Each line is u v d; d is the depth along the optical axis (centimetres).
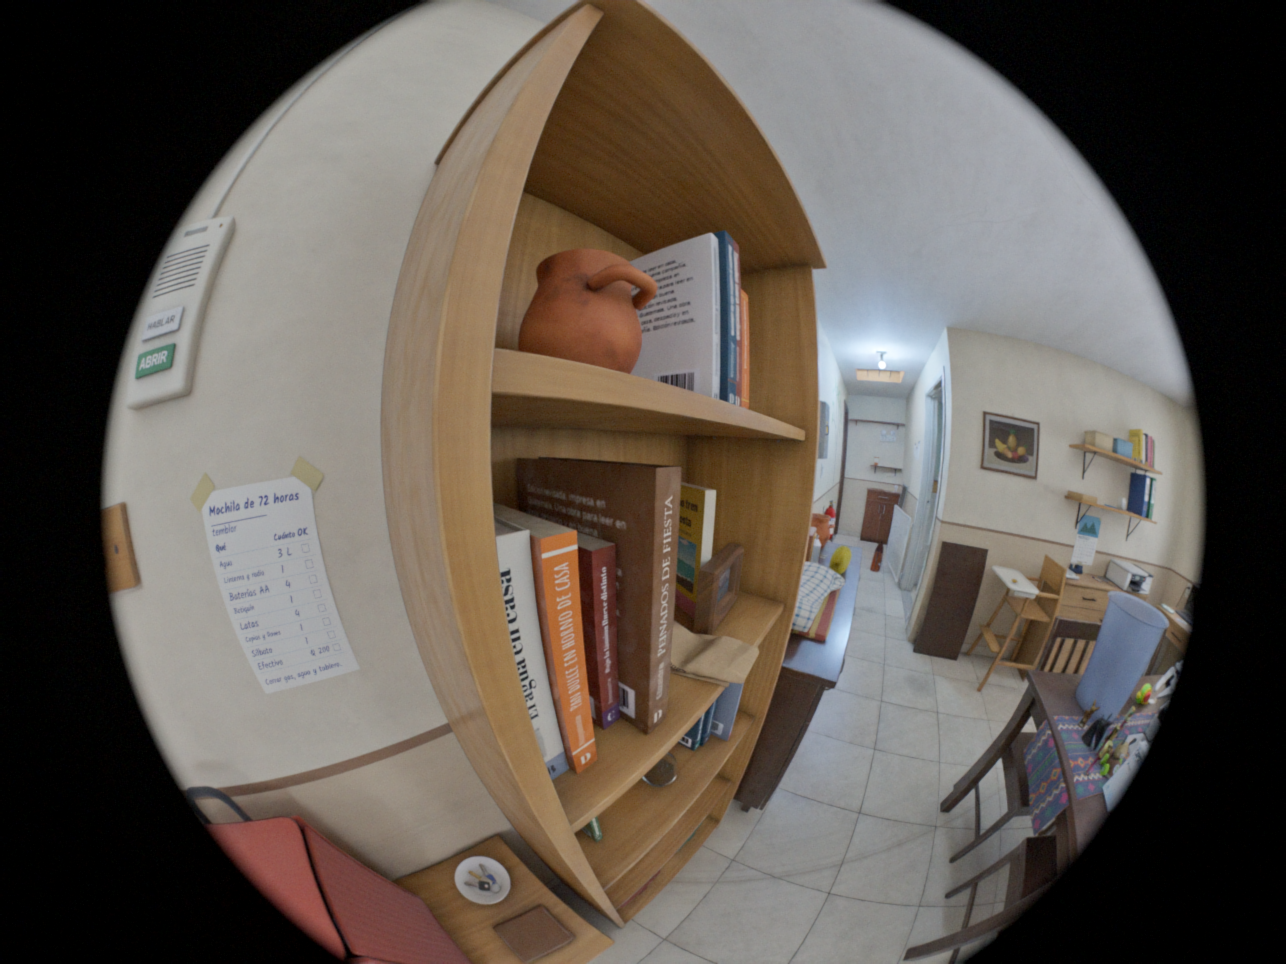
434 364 6.5
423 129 11.5
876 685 142.3
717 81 9.6
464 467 7.6
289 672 14.1
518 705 9.7
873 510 418.7
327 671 18.2
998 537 129.5
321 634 18.3
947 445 156.2
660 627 25.3
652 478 22.2
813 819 70.9
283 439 14.6
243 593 10.9
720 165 22.4
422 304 8.1
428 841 22.7
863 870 39.9
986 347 115.3
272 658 12.7
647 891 45.5
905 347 193.7
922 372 235.4
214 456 7.9
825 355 215.1
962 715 93.9
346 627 20.9
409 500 10.6
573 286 20.5
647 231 38.5
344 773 16.2
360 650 22.0
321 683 17.3
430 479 7.3
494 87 7.3
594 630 24.8
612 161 22.4
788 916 31.4
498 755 10.0
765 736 71.0
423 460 7.8
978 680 113.1
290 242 7.9
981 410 129.0
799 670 62.3
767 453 54.4
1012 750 34.3
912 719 107.4
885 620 212.7
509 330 31.3
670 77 9.6
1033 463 104.6
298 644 15.8
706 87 10.5
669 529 24.2
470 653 8.2
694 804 60.6
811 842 60.5
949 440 151.3
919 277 96.3
